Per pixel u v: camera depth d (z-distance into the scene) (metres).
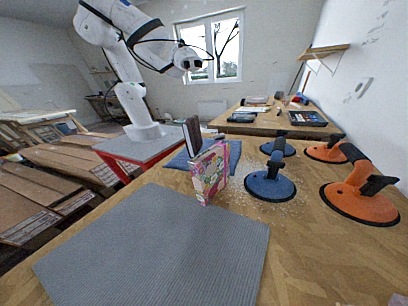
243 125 0.689
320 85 1.016
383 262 0.188
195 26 2.226
